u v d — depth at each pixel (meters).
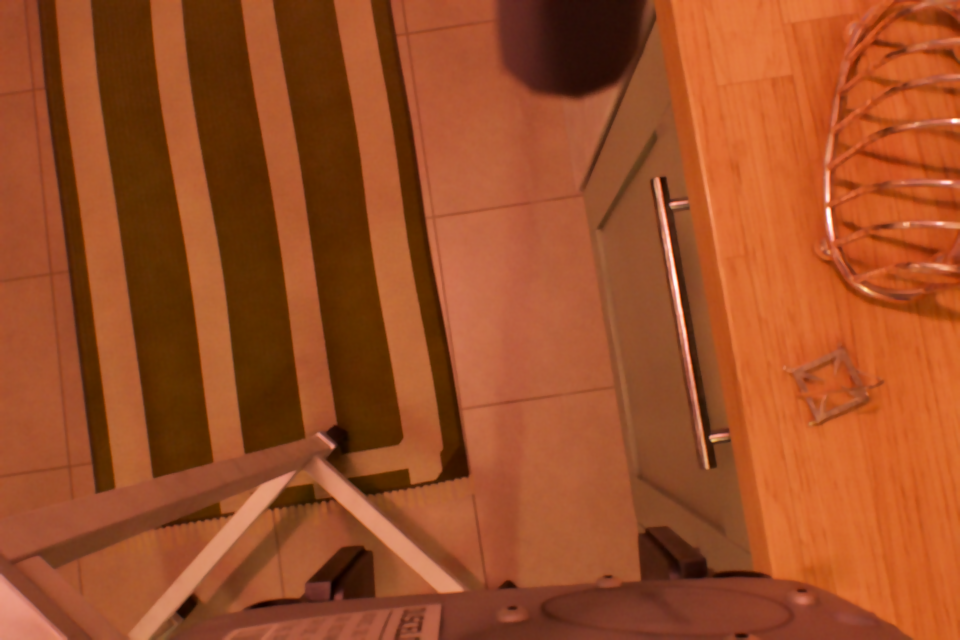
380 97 1.383
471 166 1.373
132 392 1.346
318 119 1.383
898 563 0.417
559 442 1.325
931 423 0.423
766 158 0.439
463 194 1.368
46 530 0.481
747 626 0.089
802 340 0.429
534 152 1.372
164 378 1.346
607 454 1.321
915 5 0.366
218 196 1.373
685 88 0.446
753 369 0.428
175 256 1.366
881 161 0.437
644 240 0.858
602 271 1.147
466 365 1.341
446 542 1.314
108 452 1.337
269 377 1.343
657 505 0.977
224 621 0.115
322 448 1.189
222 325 1.352
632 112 0.784
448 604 0.108
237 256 1.363
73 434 1.346
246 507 1.123
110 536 0.559
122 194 1.378
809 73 0.442
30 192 1.387
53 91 1.399
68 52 1.404
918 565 0.416
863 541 0.418
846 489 0.421
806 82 0.442
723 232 0.435
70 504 0.526
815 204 0.436
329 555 1.317
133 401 1.344
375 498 1.324
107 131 1.389
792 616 0.094
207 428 1.337
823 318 0.430
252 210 1.370
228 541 1.119
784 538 0.419
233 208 1.371
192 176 1.378
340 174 1.373
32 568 0.442
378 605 0.113
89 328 1.358
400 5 1.403
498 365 1.339
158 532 1.327
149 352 1.351
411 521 1.319
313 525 1.322
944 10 0.444
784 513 0.421
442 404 1.331
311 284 1.356
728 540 0.661
